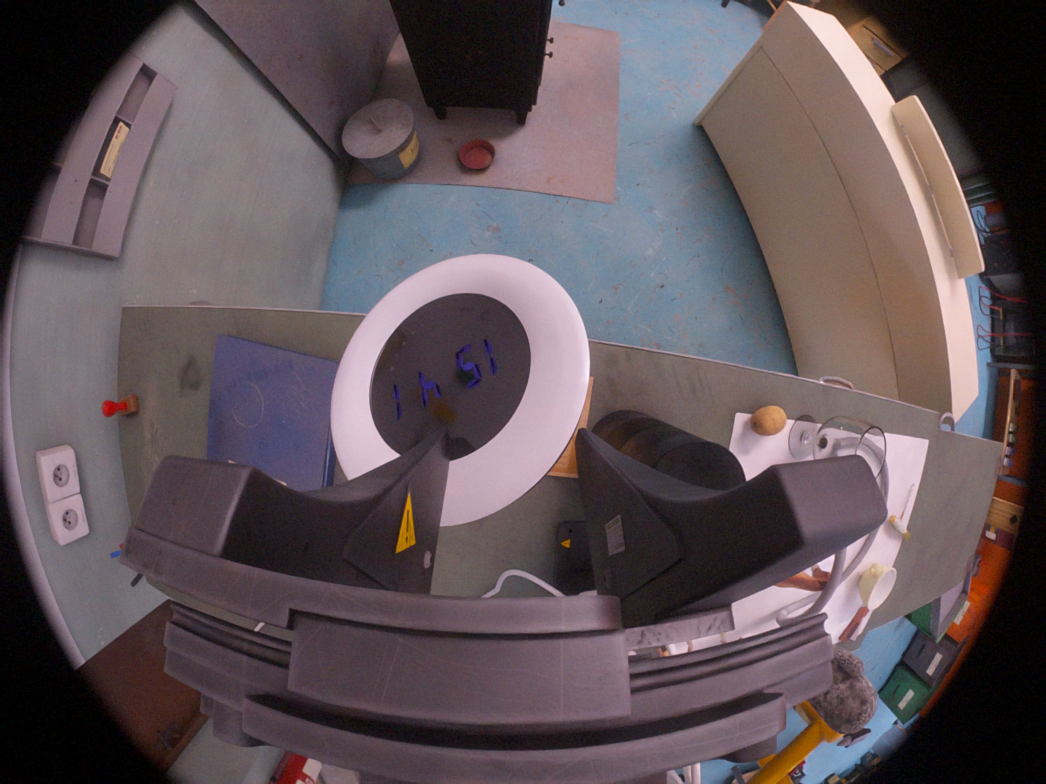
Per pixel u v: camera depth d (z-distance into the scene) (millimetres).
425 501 111
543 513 465
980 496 498
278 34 553
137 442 456
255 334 442
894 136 492
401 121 1053
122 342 439
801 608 489
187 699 715
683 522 59
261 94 651
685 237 1351
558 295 155
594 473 119
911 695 1246
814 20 456
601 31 1240
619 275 1366
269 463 433
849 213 778
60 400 312
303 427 428
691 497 65
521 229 1349
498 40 794
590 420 455
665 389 452
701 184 1328
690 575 55
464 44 816
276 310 440
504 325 164
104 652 423
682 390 452
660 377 450
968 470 487
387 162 1147
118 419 452
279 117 773
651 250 1357
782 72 689
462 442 151
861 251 796
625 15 1227
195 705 744
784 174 982
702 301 1375
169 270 570
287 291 1107
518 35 765
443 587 475
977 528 511
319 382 423
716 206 1337
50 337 275
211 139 557
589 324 1383
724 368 450
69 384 333
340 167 1239
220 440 430
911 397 738
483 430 150
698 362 449
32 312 223
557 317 151
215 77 464
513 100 1117
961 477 488
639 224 1347
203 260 678
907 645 1649
